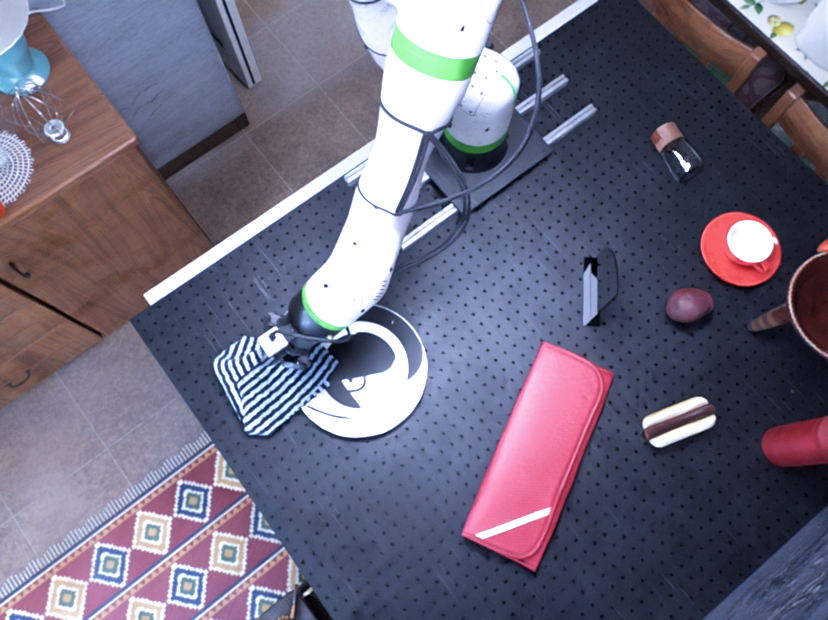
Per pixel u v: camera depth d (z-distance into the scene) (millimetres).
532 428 1254
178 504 2065
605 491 1254
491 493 1220
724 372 1317
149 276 1986
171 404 2153
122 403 2153
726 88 1490
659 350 1328
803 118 1455
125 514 2056
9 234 1467
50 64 1511
